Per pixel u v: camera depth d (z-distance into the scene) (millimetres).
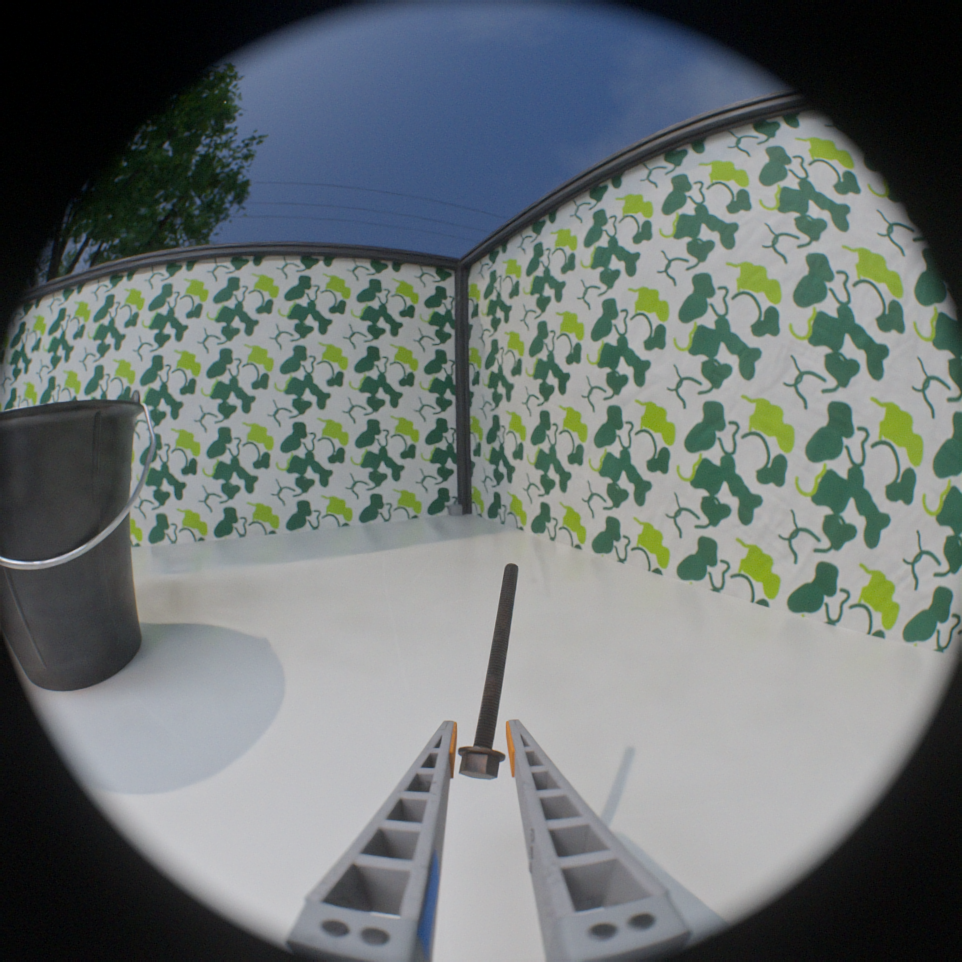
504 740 246
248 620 413
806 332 327
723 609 422
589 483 693
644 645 367
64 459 180
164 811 111
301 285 812
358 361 915
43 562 155
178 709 221
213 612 420
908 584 224
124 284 554
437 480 1058
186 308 671
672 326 503
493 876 127
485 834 159
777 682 255
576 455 716
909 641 208
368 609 475
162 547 684
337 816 162
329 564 649
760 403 403
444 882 122
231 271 713
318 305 843
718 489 471
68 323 470
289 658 342
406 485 1016
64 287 423
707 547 491
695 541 509
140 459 661
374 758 221
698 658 326
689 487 513
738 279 393
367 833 57
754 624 370
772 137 249
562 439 745
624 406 605
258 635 380
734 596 451
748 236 358
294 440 860
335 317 870
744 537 439
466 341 1023
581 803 71
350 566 642
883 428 256
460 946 77
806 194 254
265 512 840
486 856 142
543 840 57
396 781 201
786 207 290
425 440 1029
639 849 133
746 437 427
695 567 509
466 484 1077
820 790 118
